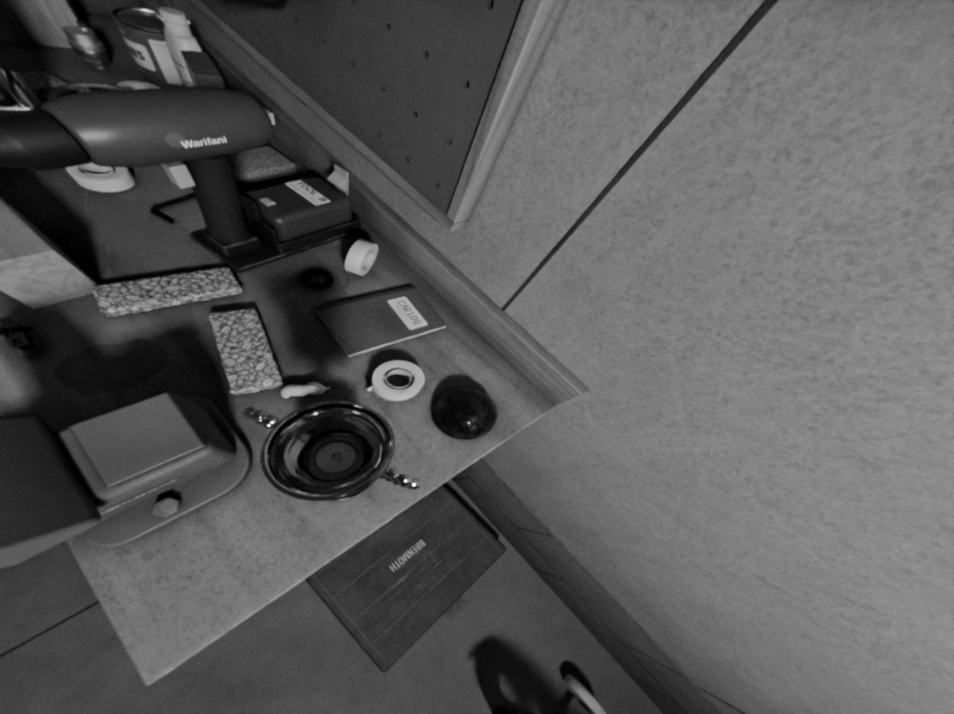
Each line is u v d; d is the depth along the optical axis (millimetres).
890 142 156
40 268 304
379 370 376
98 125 239
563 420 476
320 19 333
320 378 372
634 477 436
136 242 400
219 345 347
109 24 622
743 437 294
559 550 784
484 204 351
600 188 259
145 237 407
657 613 620
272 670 793
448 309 477
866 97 154
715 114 192
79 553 251
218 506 288
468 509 1101
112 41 597
